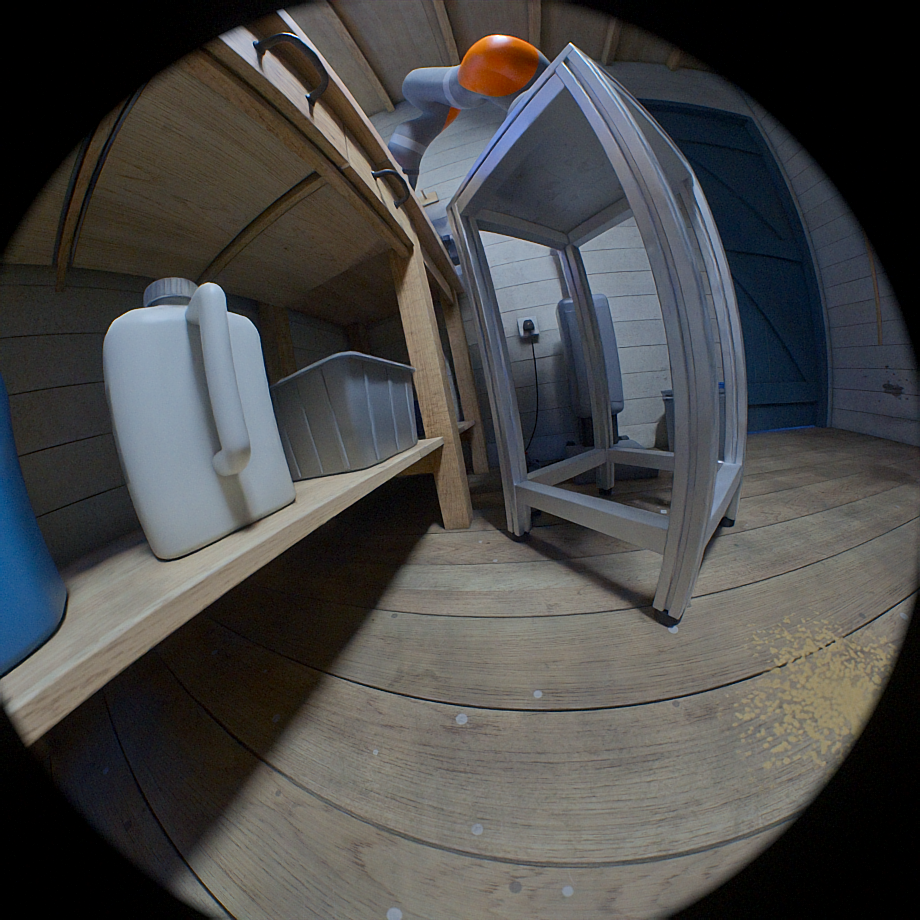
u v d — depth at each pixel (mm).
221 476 173
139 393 112
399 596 447
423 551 596
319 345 967
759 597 191
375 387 376
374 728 209
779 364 643
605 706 180
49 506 167
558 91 101
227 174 157
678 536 215
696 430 181
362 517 921
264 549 157
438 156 790
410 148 477
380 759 174
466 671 272
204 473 159
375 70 412
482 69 160
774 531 271
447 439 610
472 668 275
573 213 386
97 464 264
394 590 467
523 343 1035
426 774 156
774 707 79
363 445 347
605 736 151
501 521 664
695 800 61
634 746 130
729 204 458
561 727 175
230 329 173
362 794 137
